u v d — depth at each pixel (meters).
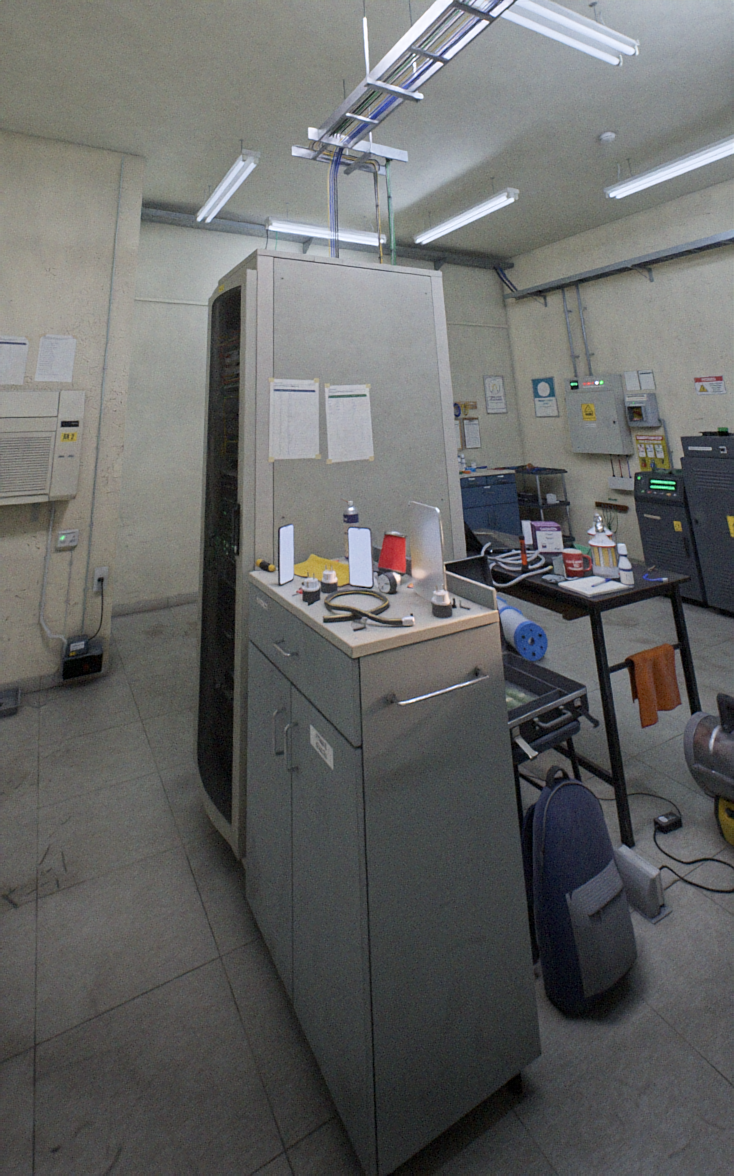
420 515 1.534
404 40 2.005
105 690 2.894
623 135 3.815
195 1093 1.149
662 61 3.017
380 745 1.162
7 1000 1.344
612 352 5.383
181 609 4.118
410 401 2.309
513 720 1.574
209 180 4.374
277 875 1.387
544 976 1.327
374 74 2.184
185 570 4.308
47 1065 1.205
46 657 2.964
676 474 4.204
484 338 6.424
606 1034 1.240
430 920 1.118
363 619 1.284
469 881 1.175
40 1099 1.145
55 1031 1.272
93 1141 1.076
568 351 5.842
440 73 3.077
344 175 4.341
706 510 3.847
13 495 2.895
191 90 3.181
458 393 6.033
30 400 3.107
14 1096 1.151
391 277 2.432
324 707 1.264
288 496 1.959
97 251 3.641
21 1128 1.098
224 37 2.748
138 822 1.932
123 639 3.572
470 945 1.142
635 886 1.558
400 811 1.146
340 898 1.129
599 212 5.274
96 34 2.705
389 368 2.302
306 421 2.065
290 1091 1.148
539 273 6.303
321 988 1.157
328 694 1.254
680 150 4.054
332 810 1.190
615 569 2.184
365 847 1.100
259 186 4.508
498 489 5.365
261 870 1.473
